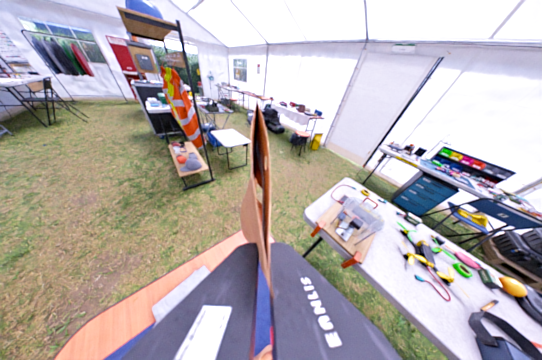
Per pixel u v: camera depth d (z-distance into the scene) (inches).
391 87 78.12
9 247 31.32
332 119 115.76
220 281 2.05
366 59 82.02
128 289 30.58
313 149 121.05
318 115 112.90
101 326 10.23
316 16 80.49
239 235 19.45
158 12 32.04
